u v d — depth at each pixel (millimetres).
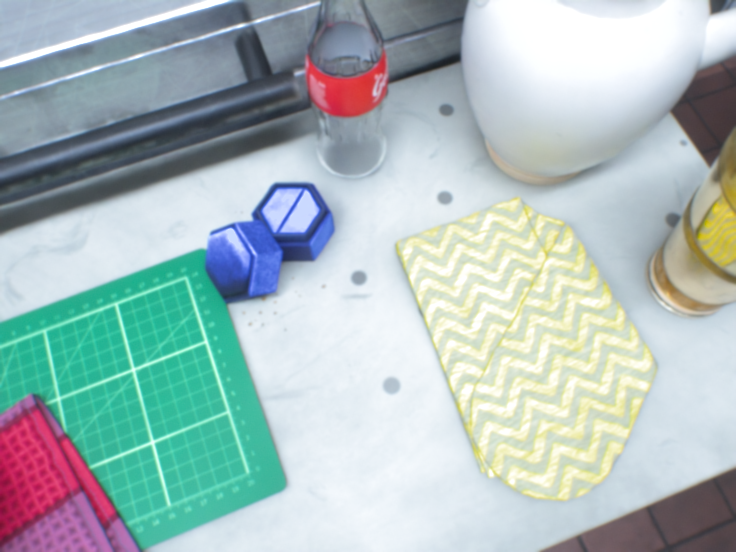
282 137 467
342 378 392
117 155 371
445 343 394
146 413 384
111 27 366
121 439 378
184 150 464
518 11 316
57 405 387
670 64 310
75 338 404
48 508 357
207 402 385
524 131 353
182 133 375
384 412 383
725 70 1604
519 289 403
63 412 385
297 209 406
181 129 372
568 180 446
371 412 384
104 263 428
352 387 390
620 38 302
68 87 388
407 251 409
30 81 374
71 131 422
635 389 378
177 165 459
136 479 368
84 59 374
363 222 436
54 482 363
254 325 408
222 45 403
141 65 394
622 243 425
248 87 376
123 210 445
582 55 305
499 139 384
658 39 304
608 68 306
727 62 1614
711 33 322
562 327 388
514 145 376
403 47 461
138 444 376
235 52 412
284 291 417
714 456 368
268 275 386
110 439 378
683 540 1165
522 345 384
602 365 381
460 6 449
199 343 401
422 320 406
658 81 314
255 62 386
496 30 326
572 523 355
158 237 435
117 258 430
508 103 342
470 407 374
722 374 387
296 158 459
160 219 441
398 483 367
